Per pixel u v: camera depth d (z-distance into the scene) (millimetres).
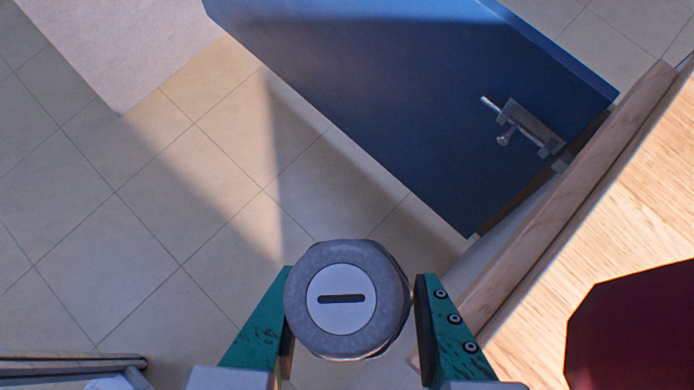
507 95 621
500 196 836
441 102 758
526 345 277
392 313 83
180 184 1295
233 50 1444
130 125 1359
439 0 584
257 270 1214
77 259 1224
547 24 1474
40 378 719
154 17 1204
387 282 84
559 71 520
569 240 299
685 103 333
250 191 1287
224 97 1387
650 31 1468
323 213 1264
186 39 1355
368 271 85
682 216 303
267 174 1303
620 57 1432
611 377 141
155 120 1363
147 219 1261
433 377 101
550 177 720
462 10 567
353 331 83
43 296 1190
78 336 1156
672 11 1498
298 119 1360
